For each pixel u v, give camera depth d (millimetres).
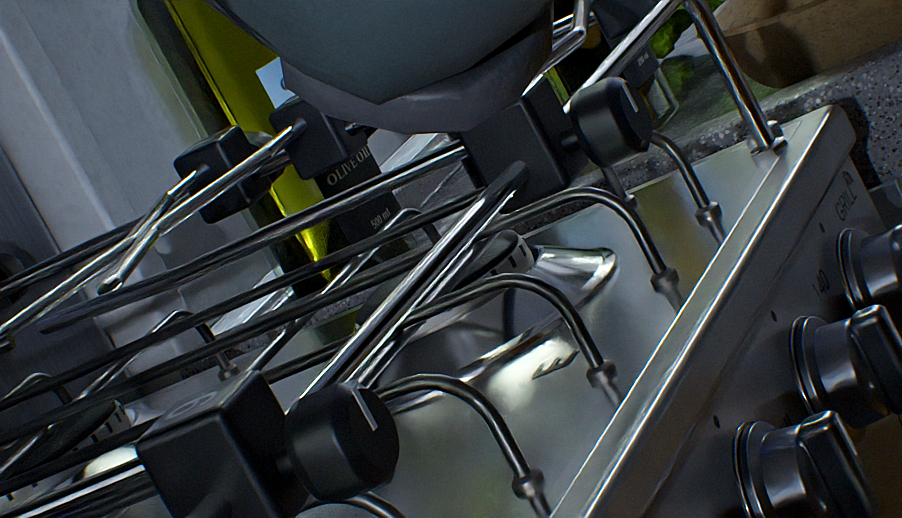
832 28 1144
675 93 1419
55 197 1235
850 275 960
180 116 1367
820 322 904
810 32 1149
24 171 1235
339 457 572
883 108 1079
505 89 96
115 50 1336
